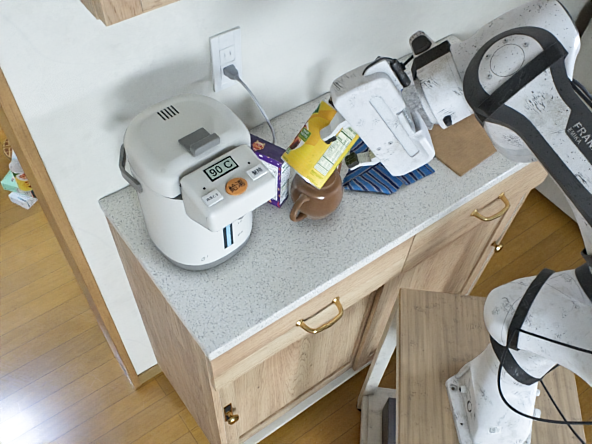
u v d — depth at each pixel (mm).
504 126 591
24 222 2228
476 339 1250
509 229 2321
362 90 691
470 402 1123
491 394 1073
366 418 1732
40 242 2182
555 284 856
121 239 1205
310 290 1105
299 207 1112
